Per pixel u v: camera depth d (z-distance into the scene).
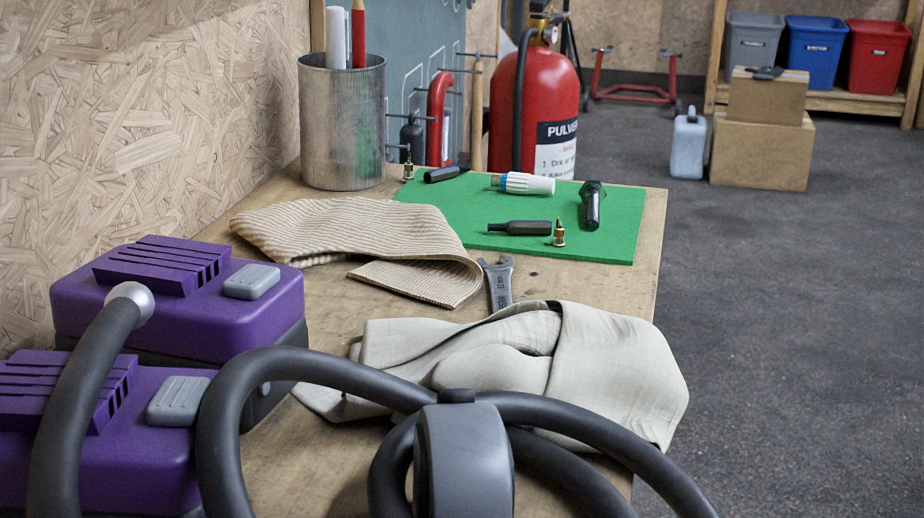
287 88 0.931
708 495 2.111
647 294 0.698
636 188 0.896
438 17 1.396
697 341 2.758
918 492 2.143
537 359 0.537
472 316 0.658
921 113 4.885
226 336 0.501
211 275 0.540
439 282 0.694
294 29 0.933
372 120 0.865
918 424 2.395
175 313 0.506
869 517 2.058
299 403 0.552
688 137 4.009
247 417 0.517
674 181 4.045
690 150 4.028
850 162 4.359
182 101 0.738
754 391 2.516
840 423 2.389
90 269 0.549
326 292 0.686
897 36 4.762
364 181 0.878
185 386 0.422
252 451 0.509
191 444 0.397
